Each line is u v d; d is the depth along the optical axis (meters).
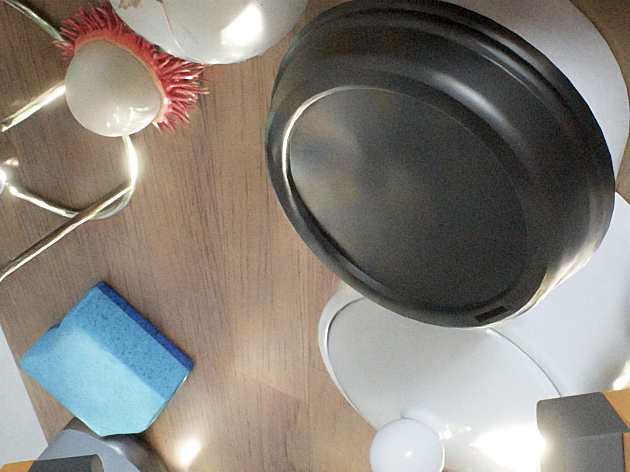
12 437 1.871
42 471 0.143
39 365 0.516
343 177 0.171
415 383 0.265
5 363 1.993
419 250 0.172
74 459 0.146
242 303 0.421
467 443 0.270
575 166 0.149
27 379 0.617
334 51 0.154
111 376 0.477
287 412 0.467
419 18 0.148
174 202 0.395
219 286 0.421
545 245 0.152
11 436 1.873
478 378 0.255
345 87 0.154
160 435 0.566
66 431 0.580
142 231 0.424
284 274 0.390
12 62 0.388
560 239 0.151
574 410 0.140
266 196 0.361
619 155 0.164
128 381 0.471
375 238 0.177
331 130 0.165
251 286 0.408
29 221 0.471
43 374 0.522
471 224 0.161
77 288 0.493
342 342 0.281
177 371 0.474
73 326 0.461
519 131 0.143
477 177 0.153
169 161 0.378
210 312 0.440
